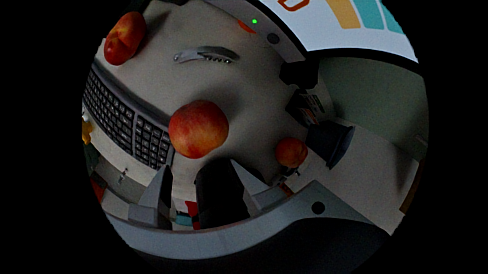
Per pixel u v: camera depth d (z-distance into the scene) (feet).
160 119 0.411
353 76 0.538
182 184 0.635
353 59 0.403
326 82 0.935
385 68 0.178
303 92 0.727
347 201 0.726
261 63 0.591
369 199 0.447
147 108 0.364
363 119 0.839
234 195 0.420
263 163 0.937
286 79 0.703
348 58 0.437
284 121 0.855
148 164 0.402
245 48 0.510
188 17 0.268
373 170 0.605
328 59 0.620
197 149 0.348
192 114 0.327
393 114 0.291
